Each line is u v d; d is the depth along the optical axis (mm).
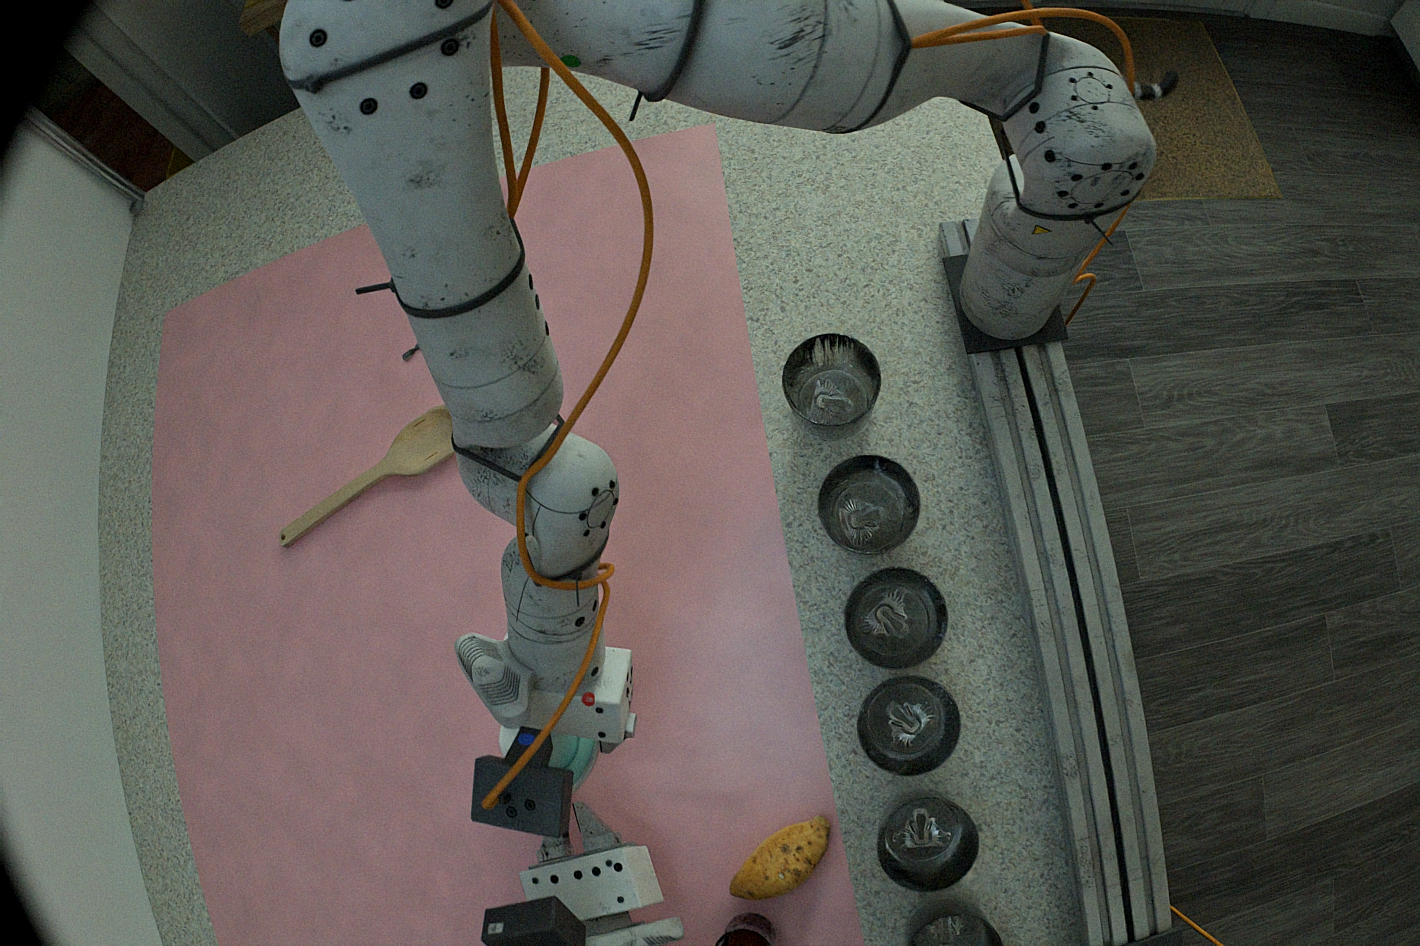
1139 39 1779
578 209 840
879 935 716
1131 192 504
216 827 724
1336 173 1717
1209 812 1474
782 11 318
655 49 326
